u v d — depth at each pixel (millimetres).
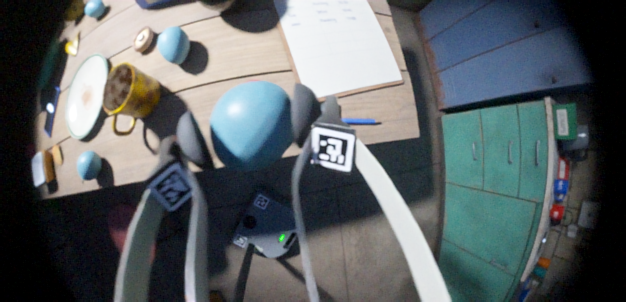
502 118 651
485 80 745
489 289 675
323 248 1104
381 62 312
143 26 207
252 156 99
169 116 245
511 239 600
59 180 158
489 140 765
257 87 93
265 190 942
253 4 259
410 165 1200
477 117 824
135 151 232
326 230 1099
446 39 928
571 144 307
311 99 90
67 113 153
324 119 76
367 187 1137
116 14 176
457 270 1014
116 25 182
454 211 1097
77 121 172
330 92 295
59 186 158
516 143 585
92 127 196
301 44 280
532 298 474
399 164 1179
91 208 702
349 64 299
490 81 711
